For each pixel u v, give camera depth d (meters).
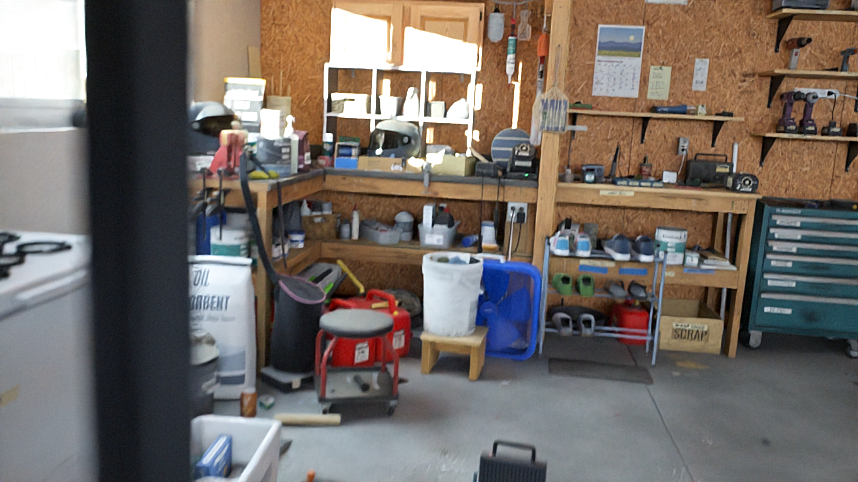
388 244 4.133
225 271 3.010
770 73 4.076
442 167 4.047
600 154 4.464
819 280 3.942
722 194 3.802
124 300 0.334
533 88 4.448
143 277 0.334
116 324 0.328
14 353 1.569
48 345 1.685
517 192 3.958
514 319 3.713
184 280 0.332
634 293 3.704
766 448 2.854
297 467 2.514
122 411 0.339
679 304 4.422
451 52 4.166
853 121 4.245
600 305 4.626
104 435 0.325
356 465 2.549
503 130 4.284
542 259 3.946
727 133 4.347
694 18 4.260
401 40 4.201
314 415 2.850
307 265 3.899
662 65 4.328
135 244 0.332
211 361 2.760
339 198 4.727
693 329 4.009
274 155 3.378
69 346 1.768
